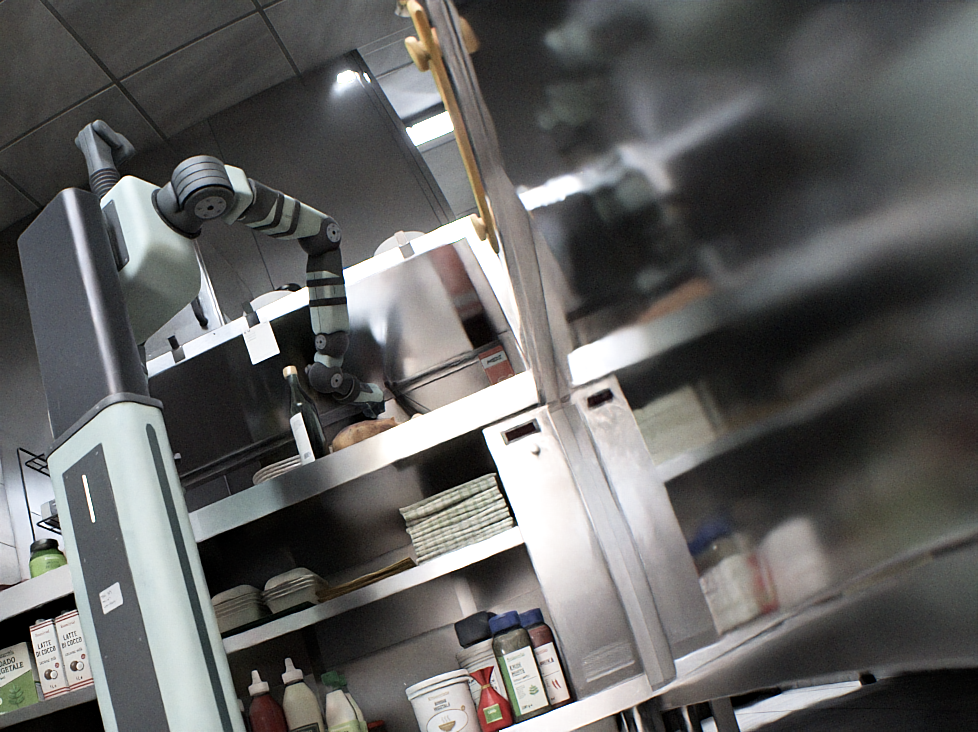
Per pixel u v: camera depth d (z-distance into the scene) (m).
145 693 1.191
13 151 3.162
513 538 1.718
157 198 1.567
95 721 2.355
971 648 0.254
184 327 2.300
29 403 3.253
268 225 1.623
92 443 1.330
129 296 1.556
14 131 3.065
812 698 2.004
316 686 2.461
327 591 1.886
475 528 1.779
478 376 2.537
